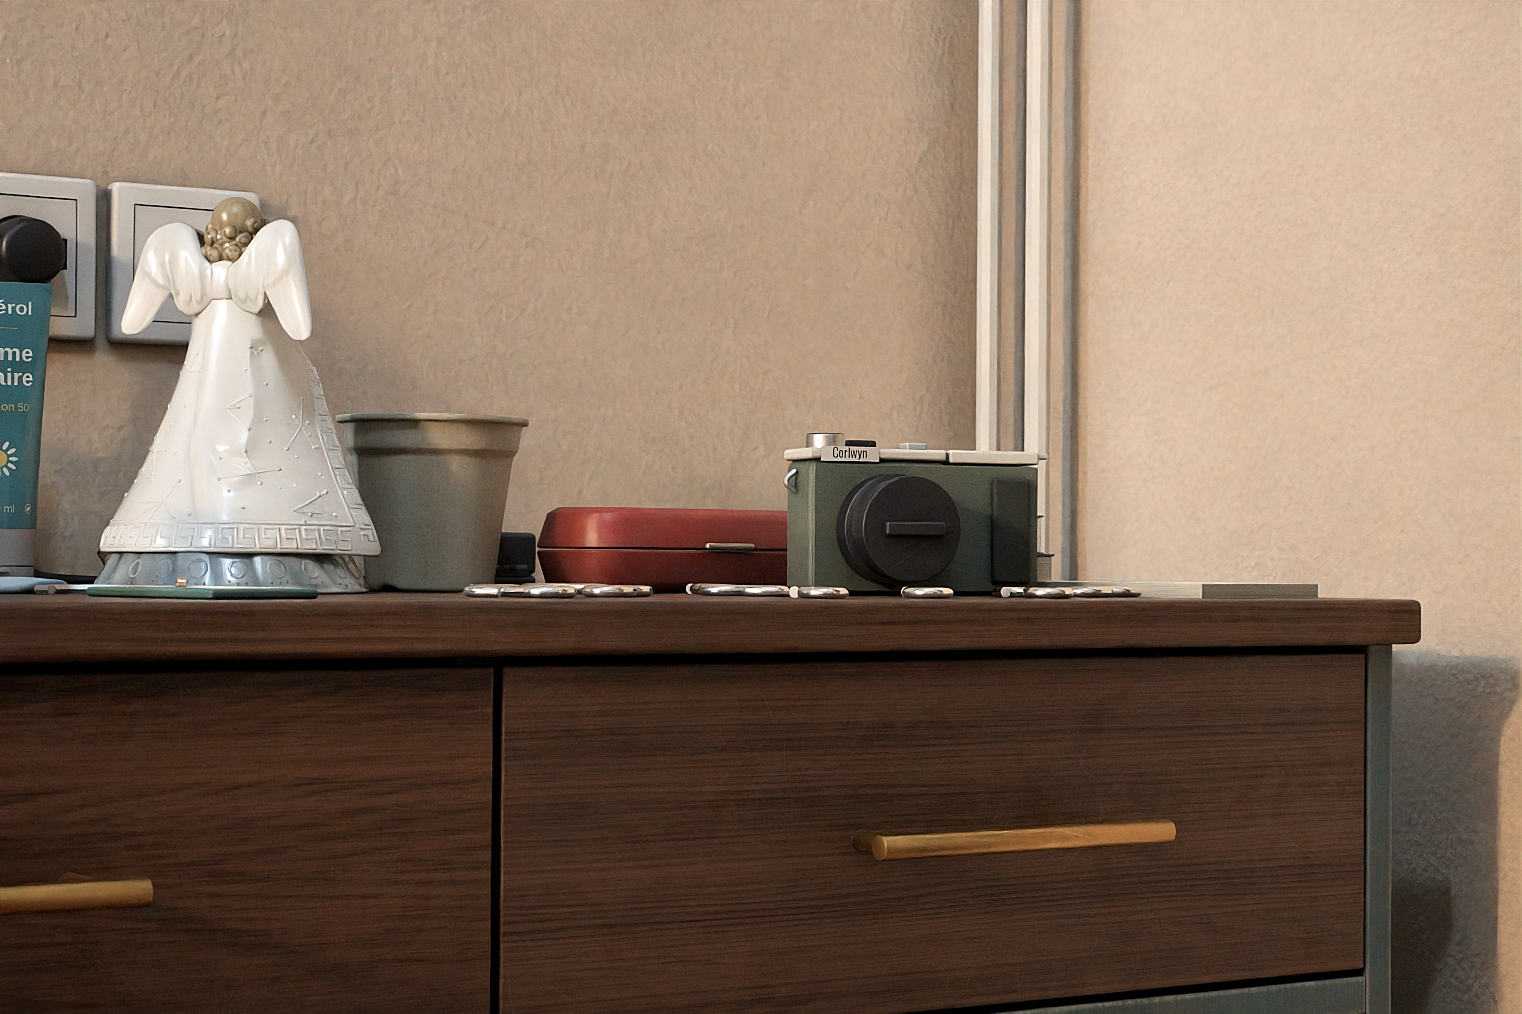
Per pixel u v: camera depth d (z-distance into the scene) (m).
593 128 1.706
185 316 1.557
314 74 1.609
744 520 1.480
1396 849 1.580
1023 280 1.853
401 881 1.145
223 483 1.298
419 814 1.150
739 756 1.233
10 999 1.058
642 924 1.206
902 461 1.427
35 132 1.521
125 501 1.328
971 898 1.300
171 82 1.563
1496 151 1.529
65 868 1.070
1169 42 1.742
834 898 1.259
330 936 1.128
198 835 1.099
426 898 1.151
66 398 1.529
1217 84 1.707
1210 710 1.379
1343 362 1.619
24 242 1.483
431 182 1.648
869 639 1.256
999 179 1.823
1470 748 1.537
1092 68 1.801
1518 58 1.517
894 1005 1.276
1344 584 1.615
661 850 1.211
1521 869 1.507
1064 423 1.817
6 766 1.058
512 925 1.172
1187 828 1.370
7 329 1.435
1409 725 1.573
